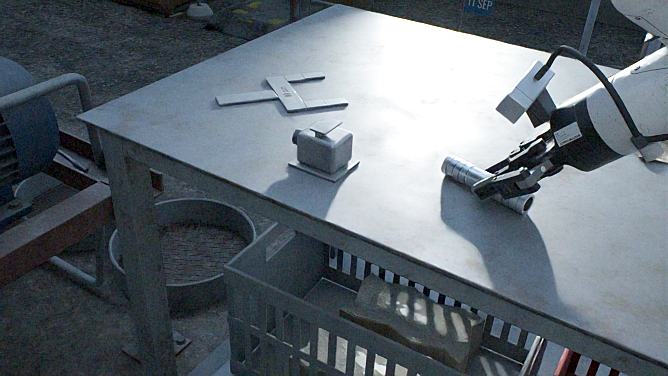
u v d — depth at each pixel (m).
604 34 3.736
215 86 0.982
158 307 1.076
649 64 0.565
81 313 1.664
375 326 1.305
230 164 0.789
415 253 0.656
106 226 1.872
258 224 2.024
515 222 0.710
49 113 1.173
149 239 0.999
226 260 1.868
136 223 0.962
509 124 0.914
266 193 0.738
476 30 3.700
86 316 1.656
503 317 0.646
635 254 0.670
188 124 0.873
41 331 1.606
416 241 0.673
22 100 1.095
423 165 0.807
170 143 0.827
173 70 3.027
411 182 0.771
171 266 1.836
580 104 0.617
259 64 1.063
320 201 0.729
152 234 1.001
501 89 1.018
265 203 0.771
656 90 0.555
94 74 2.949
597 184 0.785
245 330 1.200
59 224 1.165
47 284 1.751
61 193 2.101
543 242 0.681
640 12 0.552
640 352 0.554
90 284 1.711
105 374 1.501
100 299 1.710
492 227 0.700
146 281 1.027
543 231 0.698
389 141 0.856
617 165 0.827
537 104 0.646
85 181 1.315
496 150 0.848
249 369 1.255
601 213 0.732
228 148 0.822
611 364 0.600
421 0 4.159
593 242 0.685
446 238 0.680
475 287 0.624
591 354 0.607
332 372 1.119
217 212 1.981
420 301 1.350
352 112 0.926
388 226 0.694
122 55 3.157
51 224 1.162
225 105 0.926
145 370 1.162
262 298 1.127
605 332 0.572
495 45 1.188
